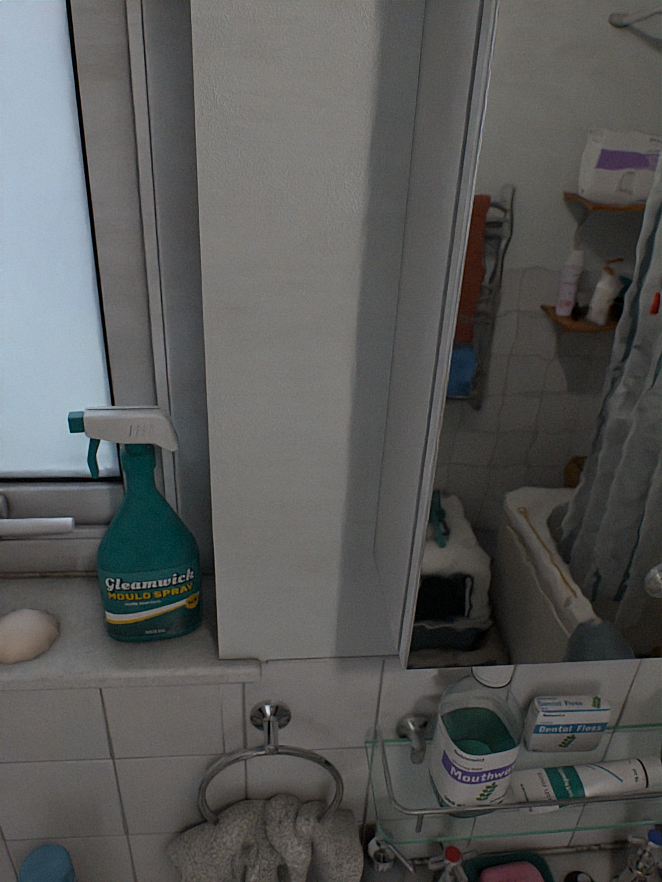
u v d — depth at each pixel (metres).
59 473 0.786
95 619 0.755
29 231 0.653
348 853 0.799
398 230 0.516
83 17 0.560
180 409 0.726
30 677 0.682
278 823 0.786
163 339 0.689
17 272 0.671
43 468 0.781
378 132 0.481
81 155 0.625
